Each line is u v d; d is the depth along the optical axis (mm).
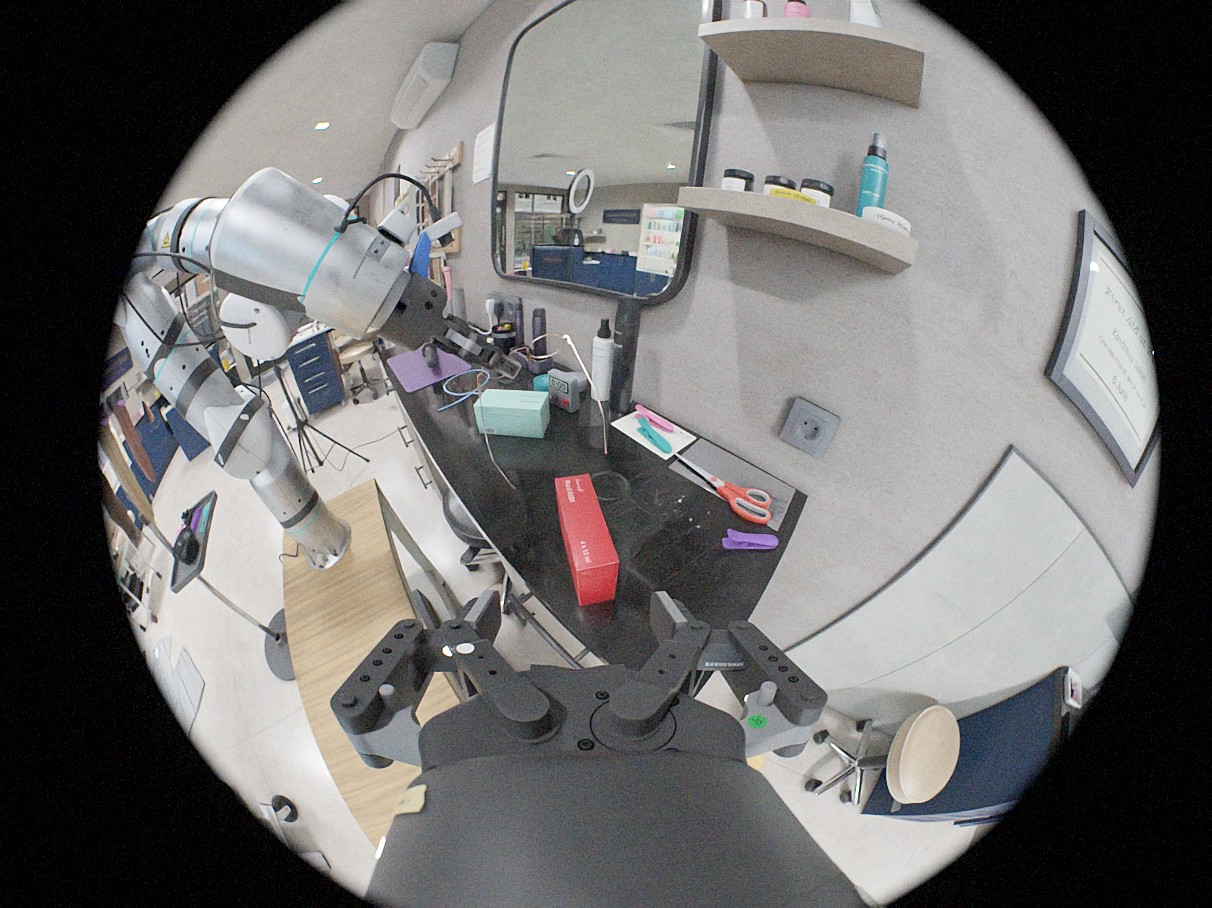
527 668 812
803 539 560
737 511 452
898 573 414
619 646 284
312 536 376
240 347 110
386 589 427
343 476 1321
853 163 212
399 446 1610
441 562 1078
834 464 456
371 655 54
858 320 335
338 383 1770
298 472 350
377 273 158
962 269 182
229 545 616
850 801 290
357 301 156
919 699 387
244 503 876
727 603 334
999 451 219
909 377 311
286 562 367
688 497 477
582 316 718
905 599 403
